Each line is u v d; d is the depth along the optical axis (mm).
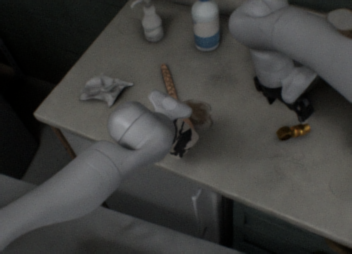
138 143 594
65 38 2013
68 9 1804
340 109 1099
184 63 1260
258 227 1214
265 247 1323
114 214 980
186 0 1397
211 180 1018
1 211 458
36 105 2434
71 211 490
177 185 1186
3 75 2469
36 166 2182
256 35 639
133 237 941
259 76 801
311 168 1007
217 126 1110
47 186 490
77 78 1272
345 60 462
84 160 529
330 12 1084
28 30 2124
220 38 1306
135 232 948
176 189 1216
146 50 1311
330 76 490
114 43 1346
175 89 1203
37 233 973
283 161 1027
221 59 1252
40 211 458
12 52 2436
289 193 975
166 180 1196
